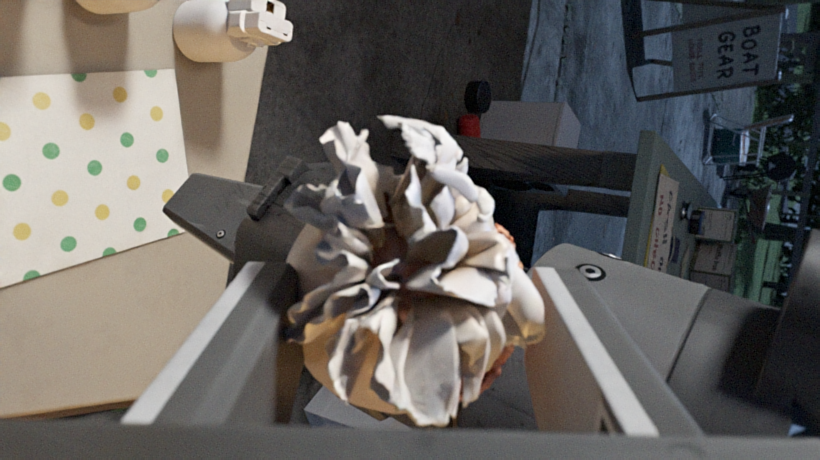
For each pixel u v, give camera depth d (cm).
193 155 42.9
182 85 41.4
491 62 242.4
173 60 40.6
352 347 8.3
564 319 8.4
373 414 23.8
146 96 39.1
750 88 1257.9
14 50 32.5
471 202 9.2
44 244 34.9
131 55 38.1
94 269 37.9
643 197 140.1
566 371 8.2
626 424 6.0
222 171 45.3
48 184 34.7
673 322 14.6
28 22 32.9
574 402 7.8
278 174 18.5
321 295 8.7
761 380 12.9
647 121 491.4
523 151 177.8
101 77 36.4
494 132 235.9
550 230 328.2
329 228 9.2
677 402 6.5
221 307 8.6
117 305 39.5
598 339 7.8
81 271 37.2
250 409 7.4
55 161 34.8
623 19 393.7
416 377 8.2
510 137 232.0
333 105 165.6
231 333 7.9
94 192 37.0
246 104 46.3
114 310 39.4
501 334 8.7
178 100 41.3
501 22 245.2
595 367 7.1
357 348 8.2
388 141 189.6
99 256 37.8
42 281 35.3
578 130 240.9
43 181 34.4
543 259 16.9
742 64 413.2
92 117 36.3
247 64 45.9
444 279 8.5
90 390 38.7
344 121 170.4
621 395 6.5
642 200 140.2
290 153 154.1
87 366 38.3
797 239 1282.3
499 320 8.7
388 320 8.2
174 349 43.7
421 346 8.3
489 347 8.6
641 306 15.1
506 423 14.8
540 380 9.8
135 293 40.5
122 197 38.6
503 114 235.9
